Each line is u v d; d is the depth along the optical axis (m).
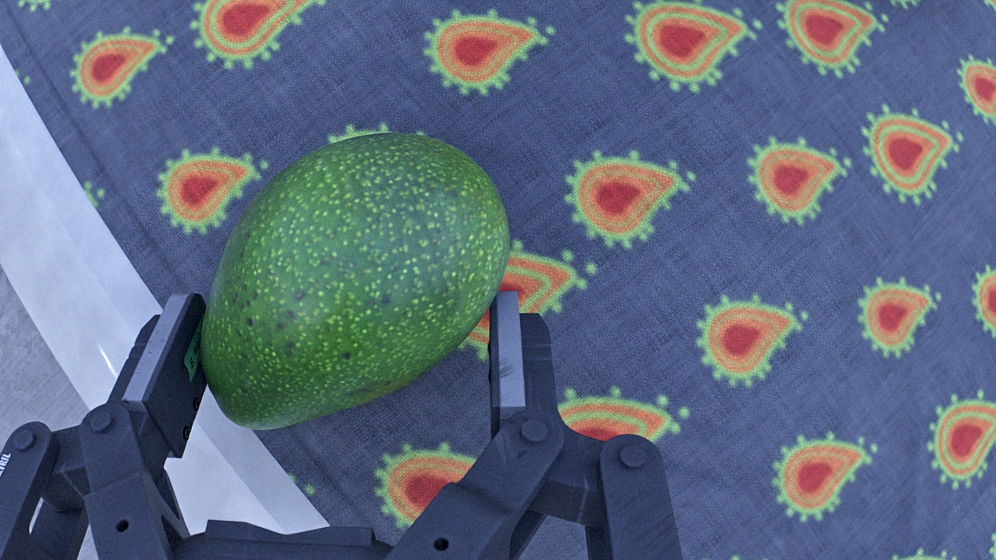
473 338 0.176
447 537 0.098
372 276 0.116
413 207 0.118
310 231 0.116
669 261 0.179
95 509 0.098
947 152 0.185
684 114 0.181
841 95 0.184
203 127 0.175
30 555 0.102
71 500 0.120
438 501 0.103
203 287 0.173
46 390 0.759
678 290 0.179
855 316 0.181
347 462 0.173
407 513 0.174
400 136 0.131
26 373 0.758
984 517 0.181
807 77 0.183
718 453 0.178
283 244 0.118
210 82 0.176
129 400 0.124
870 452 0.180
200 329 0.152
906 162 0.184
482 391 0.176
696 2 0.183
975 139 0.186
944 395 0.182
